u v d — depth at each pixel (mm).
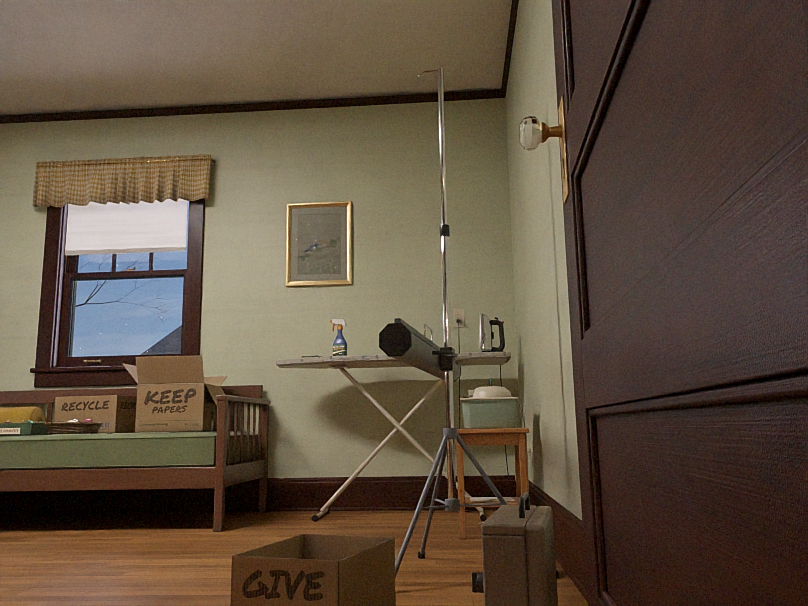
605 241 854
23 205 4536
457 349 4133
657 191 602
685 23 510
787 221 327
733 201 403
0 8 3514
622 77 727
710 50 458
